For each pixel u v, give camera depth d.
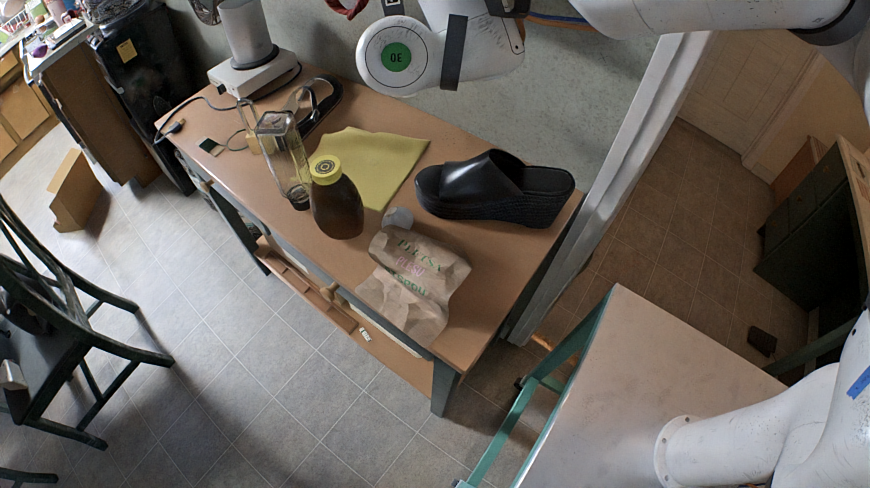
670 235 1.564
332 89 0.789
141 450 0.992
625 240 1.540
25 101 1.732
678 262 1.483
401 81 0.301
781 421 0.248
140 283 1.362
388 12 0.373
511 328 1.240
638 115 0.461
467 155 0.683
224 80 0.757
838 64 0.143
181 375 1.165
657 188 1.727
